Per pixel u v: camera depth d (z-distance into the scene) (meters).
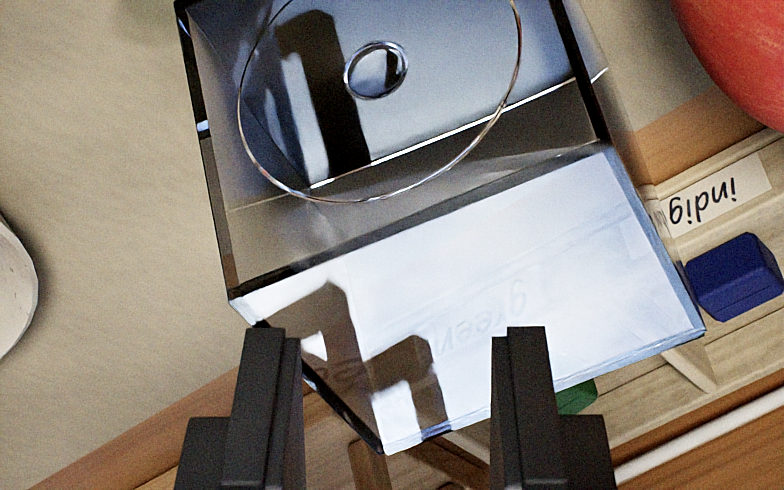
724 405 0.564
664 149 0.444
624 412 0.525
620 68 0.413
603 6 0.394
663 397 0.520
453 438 0.501
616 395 0.529
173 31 0.372
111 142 0.397
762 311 0.512
